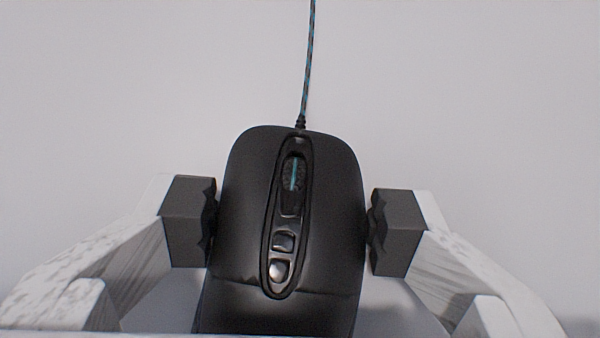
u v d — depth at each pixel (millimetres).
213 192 90
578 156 115
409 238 82
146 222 74
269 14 114
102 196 104
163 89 109
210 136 108
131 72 109
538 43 119
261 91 111
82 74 108
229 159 97
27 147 104
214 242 88
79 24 110
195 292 102
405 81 114
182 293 102
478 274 70
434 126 113
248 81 111
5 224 101
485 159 113
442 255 77
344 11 116
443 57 116
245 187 89
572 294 109
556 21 120
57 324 54
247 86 111
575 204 113
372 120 112
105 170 105
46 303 57
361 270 90
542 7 121
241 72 111
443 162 112
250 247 81
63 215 103
